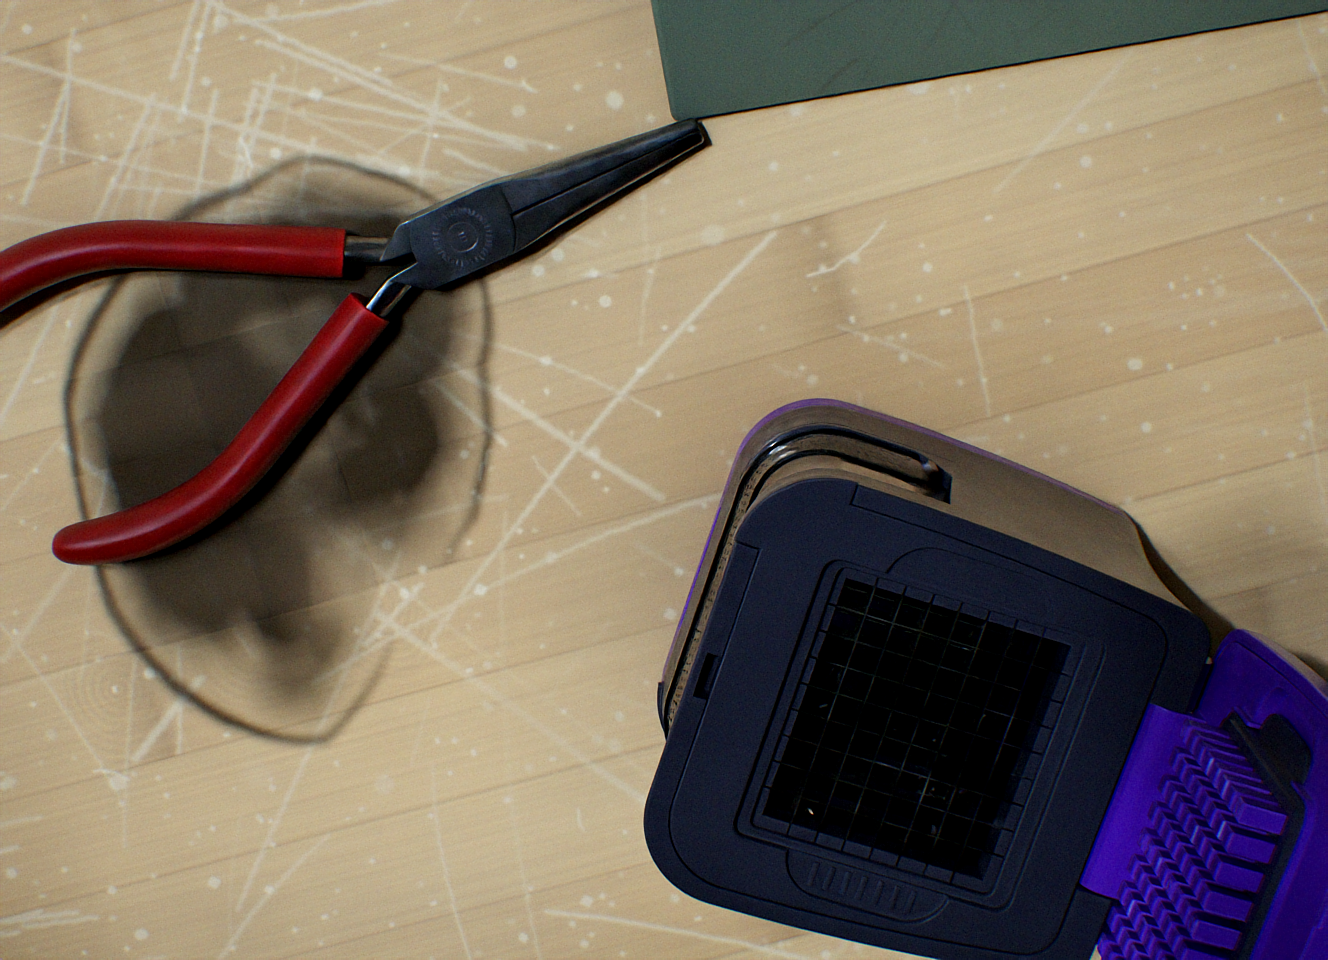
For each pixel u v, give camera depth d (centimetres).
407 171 46.8
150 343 47.5
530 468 48.0
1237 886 37.5
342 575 48.5
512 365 47.6
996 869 43.0
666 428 47.8
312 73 46.4
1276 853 37.3
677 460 48.0
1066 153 46.6
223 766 49.4
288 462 48.0
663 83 46.4
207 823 49.6
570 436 47.9
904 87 46.4
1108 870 42.6
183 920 50.1
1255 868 37.6
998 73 46.3
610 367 47.6
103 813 49.6
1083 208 46.9
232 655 48.9
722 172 46.8
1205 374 47.5
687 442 47.9
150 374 47.6
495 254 46.3
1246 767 39.0
